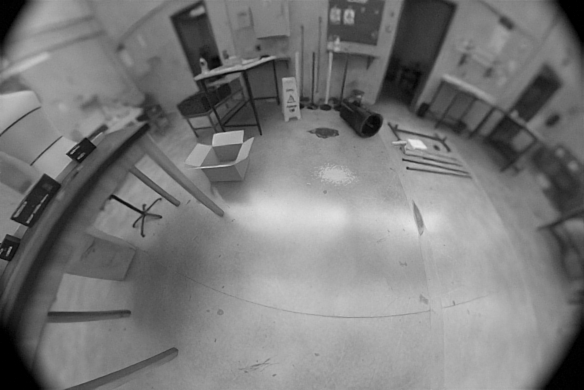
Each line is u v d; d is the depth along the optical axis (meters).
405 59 3.310
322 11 1.275
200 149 1.187
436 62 1.356
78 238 0.173
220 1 1.126
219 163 1.419
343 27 1.408
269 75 2.255
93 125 0.862
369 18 1.208
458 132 1.789
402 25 2.736
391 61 3.664
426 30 2.009
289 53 1.886
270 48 1.824
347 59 1.478
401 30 2.887
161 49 1.661
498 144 1.411
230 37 1.622
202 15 3.085
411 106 2.218
